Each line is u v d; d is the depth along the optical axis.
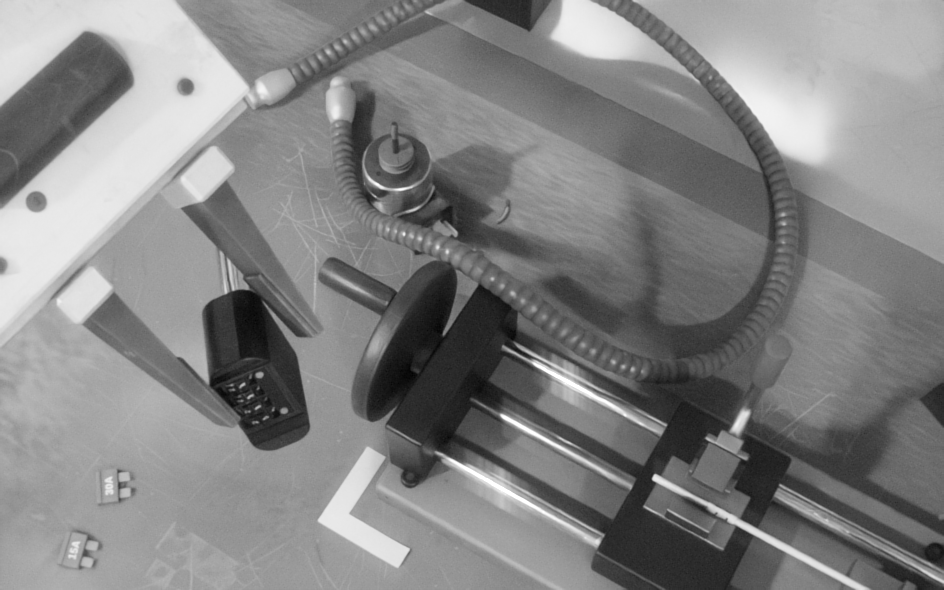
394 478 0.703
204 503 0.718
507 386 0.728
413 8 0.838
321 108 0.840
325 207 0.806
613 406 0.704
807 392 0.752
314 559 0.704
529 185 0.814
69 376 0.751
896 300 0.780
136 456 0.729
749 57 0.864
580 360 0.736
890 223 0.806
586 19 0.877
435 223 0.773
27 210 0.438
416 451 0.664
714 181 0.817
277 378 0.482
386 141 0.751
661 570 0.646
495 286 0.683
